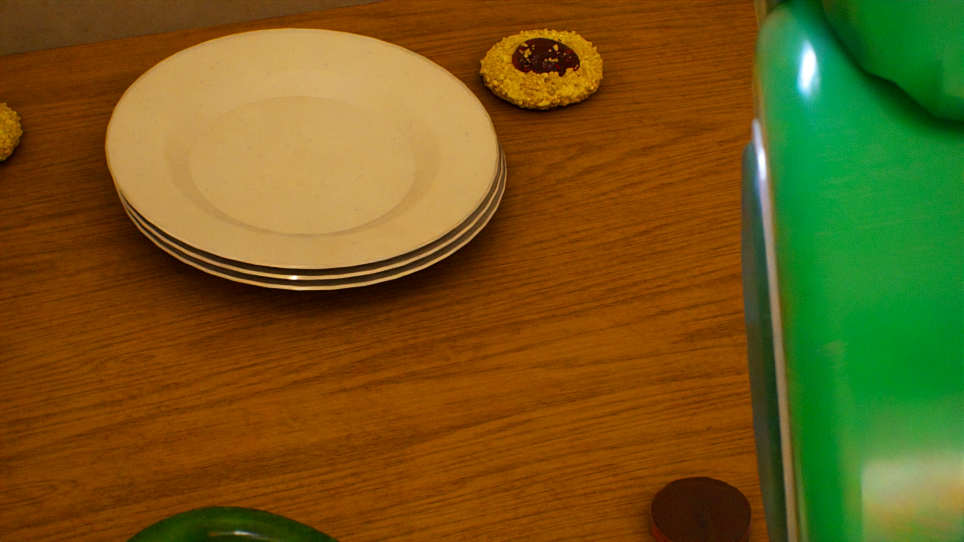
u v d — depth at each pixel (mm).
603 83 1279
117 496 1030
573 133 1244
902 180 264
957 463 259
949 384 258
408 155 1197
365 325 1122
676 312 1139
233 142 1195
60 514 1021
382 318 1126
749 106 1269
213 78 1219
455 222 1140
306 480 1043
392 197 1171
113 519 1020
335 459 1053
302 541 983
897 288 260
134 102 1194
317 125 1211
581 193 1206
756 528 1032
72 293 1131
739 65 1298
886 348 259
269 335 1114
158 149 1173
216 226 1131
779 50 282
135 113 1188
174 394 1081
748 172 292
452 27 1314
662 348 1118
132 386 1084
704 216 1196
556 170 1219
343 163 1189
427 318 1128
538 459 1059
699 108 1266
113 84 1260
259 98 1223
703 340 1124
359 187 1175
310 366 1099
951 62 264
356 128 1211
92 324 1115
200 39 1295
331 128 1210
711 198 1207
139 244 1161
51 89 1255
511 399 1088
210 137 1197
